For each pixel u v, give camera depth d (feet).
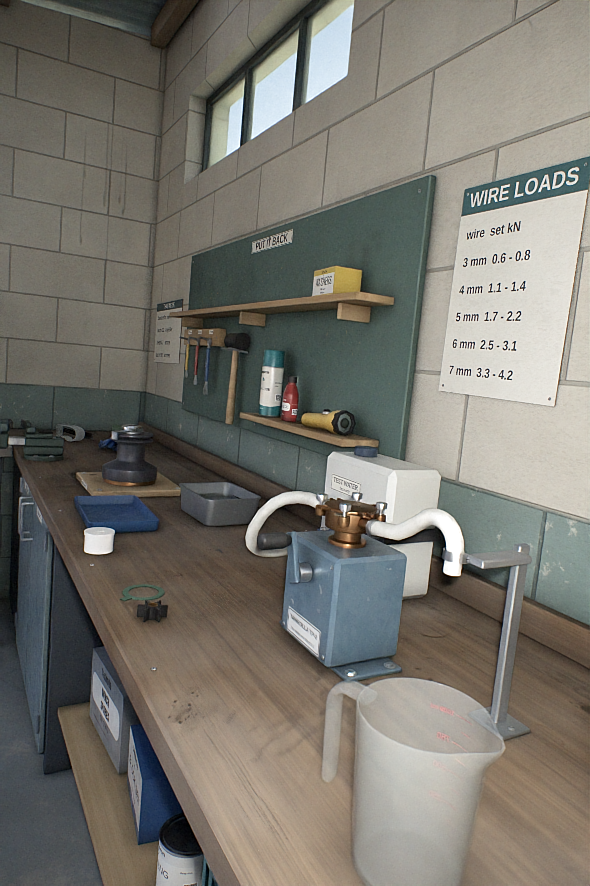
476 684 2.945
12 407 10.159
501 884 1.776
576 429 3.418
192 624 3.322
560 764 2.373
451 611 3.853
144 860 4.475
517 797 2.159
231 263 7.601
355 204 5.248
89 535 4.282
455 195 4.293
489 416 3.976
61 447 7.761
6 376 10.048
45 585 6.102
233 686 2.725
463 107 4.244
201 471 7.868
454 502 4.236
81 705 6.344
